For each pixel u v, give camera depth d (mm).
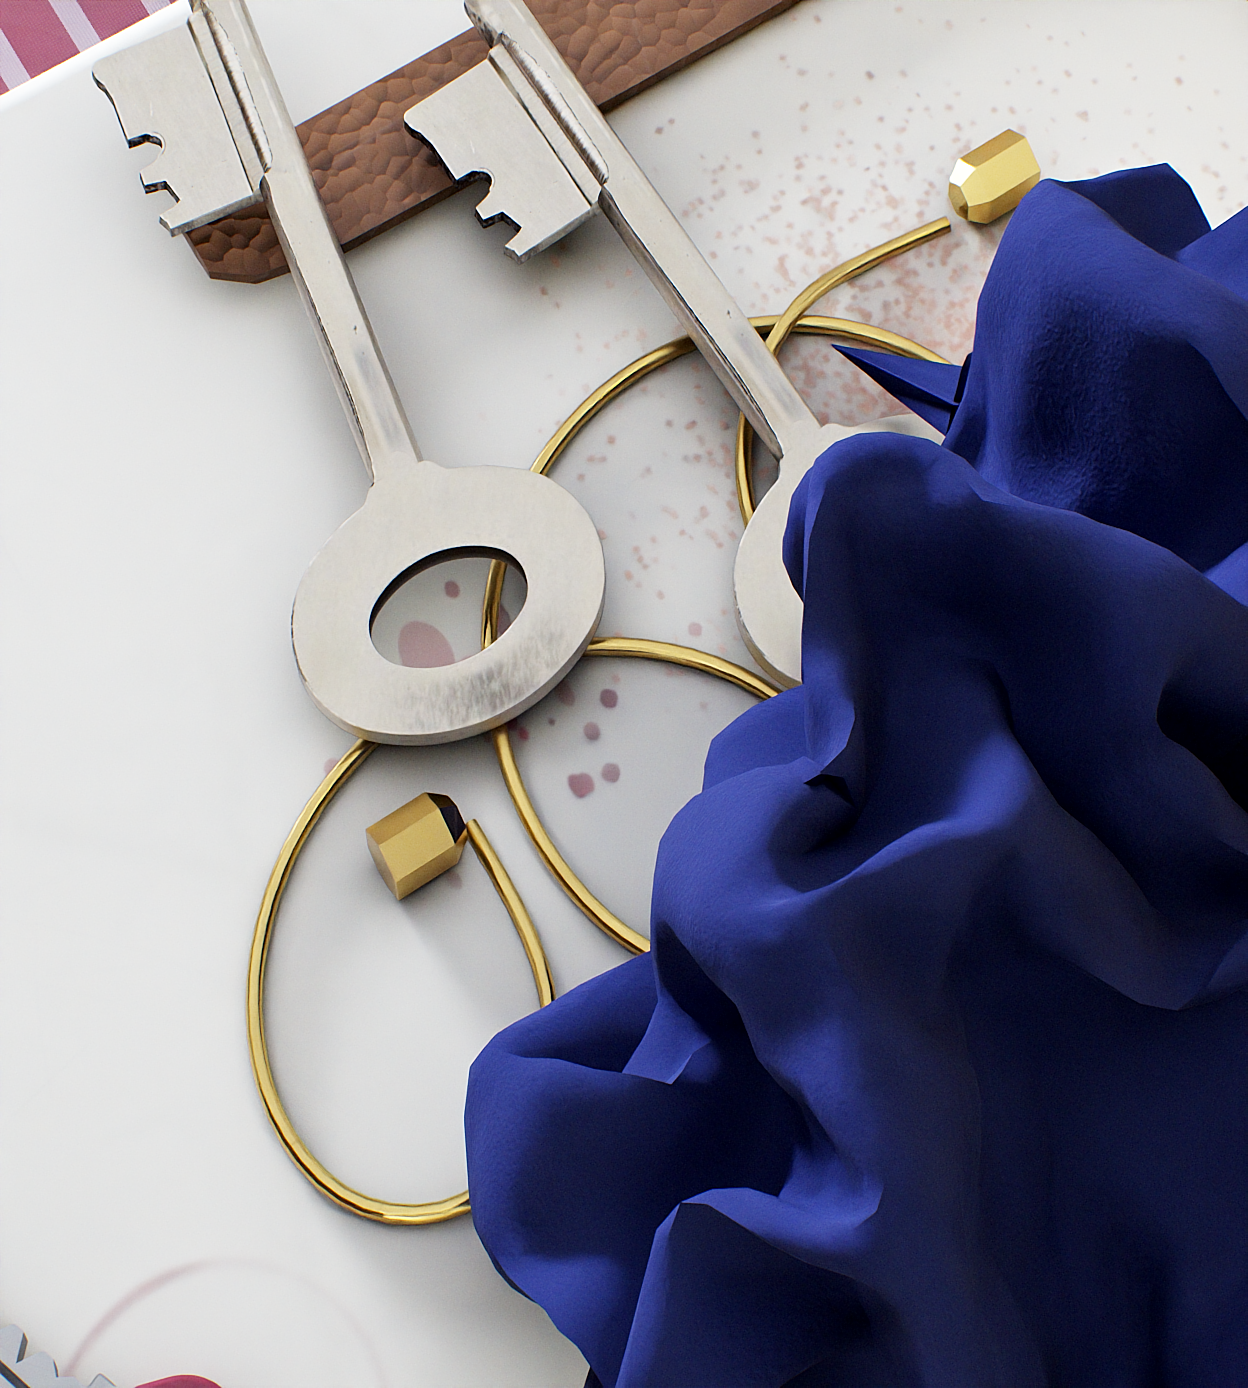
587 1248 271
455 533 324
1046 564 270
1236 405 276
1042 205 300
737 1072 275
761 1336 257
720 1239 258
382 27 366
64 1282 297
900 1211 240
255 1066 305
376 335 346
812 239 351
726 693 325
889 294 347
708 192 354
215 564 333
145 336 346
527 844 317
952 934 257
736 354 334
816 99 360
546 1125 273
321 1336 294
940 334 345
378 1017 309
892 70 362
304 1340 294
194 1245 298
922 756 271
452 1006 309
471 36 361
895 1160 240
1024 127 358
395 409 330
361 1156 302
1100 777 272
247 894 315
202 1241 299
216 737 323
